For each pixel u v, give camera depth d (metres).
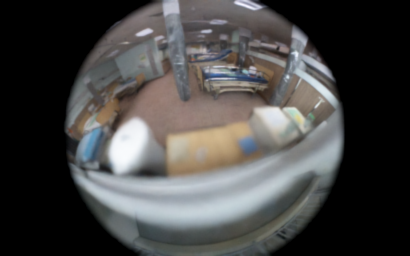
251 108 2.018
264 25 0.740
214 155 0.609
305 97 0.872
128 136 0.464
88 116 1.184
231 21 1.137
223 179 0.271
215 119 1.794
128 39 0.965
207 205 0.159
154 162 0.624
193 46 9.588
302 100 0.977
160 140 1.523
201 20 1.220
